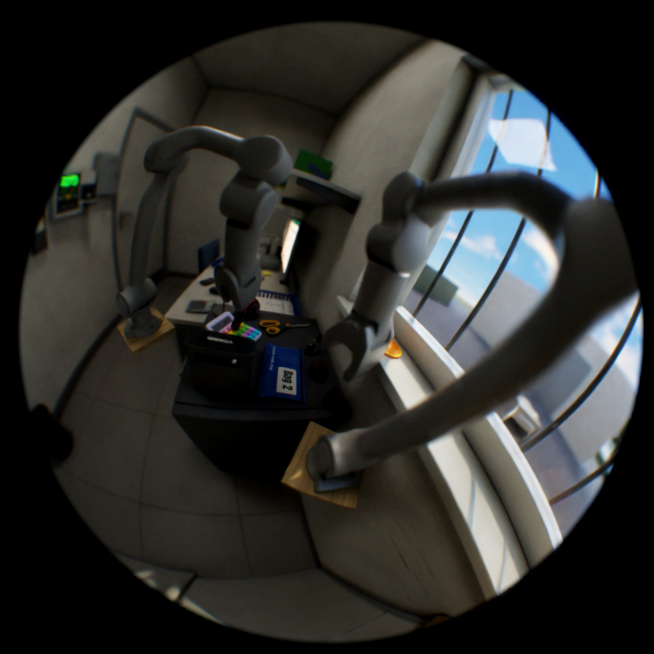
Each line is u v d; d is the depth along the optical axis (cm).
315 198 80.4
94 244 44.3
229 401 33.3
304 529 58.3
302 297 104.1
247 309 55.1
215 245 114.1
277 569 33.0
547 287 5.1
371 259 24.2
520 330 7.0
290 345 56.6
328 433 34.8
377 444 17.0
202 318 64.9
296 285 118.3
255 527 50.9
